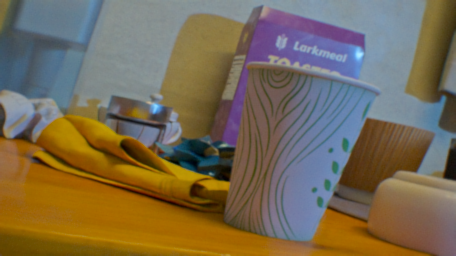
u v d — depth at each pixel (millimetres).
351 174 730
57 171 451
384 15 1230
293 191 356
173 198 408
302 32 1018
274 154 356
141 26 1053
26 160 476
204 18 1093
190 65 1092
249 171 365
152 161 499
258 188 360
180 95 1092
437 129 1309
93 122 514
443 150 1322
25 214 276
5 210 275
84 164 461
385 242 435
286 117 354
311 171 356
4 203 290
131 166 444
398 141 705
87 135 499
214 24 1101
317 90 349
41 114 666
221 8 1102
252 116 368
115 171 443
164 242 282
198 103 1105
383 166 711
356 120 363
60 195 349
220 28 1105
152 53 1065
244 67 996
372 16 1219
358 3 1204
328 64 1035
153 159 492
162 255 276
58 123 492
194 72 1097
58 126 489
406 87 1267
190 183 410
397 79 1257
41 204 309
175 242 287
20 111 631
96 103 1039
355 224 511
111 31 1035
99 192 394
